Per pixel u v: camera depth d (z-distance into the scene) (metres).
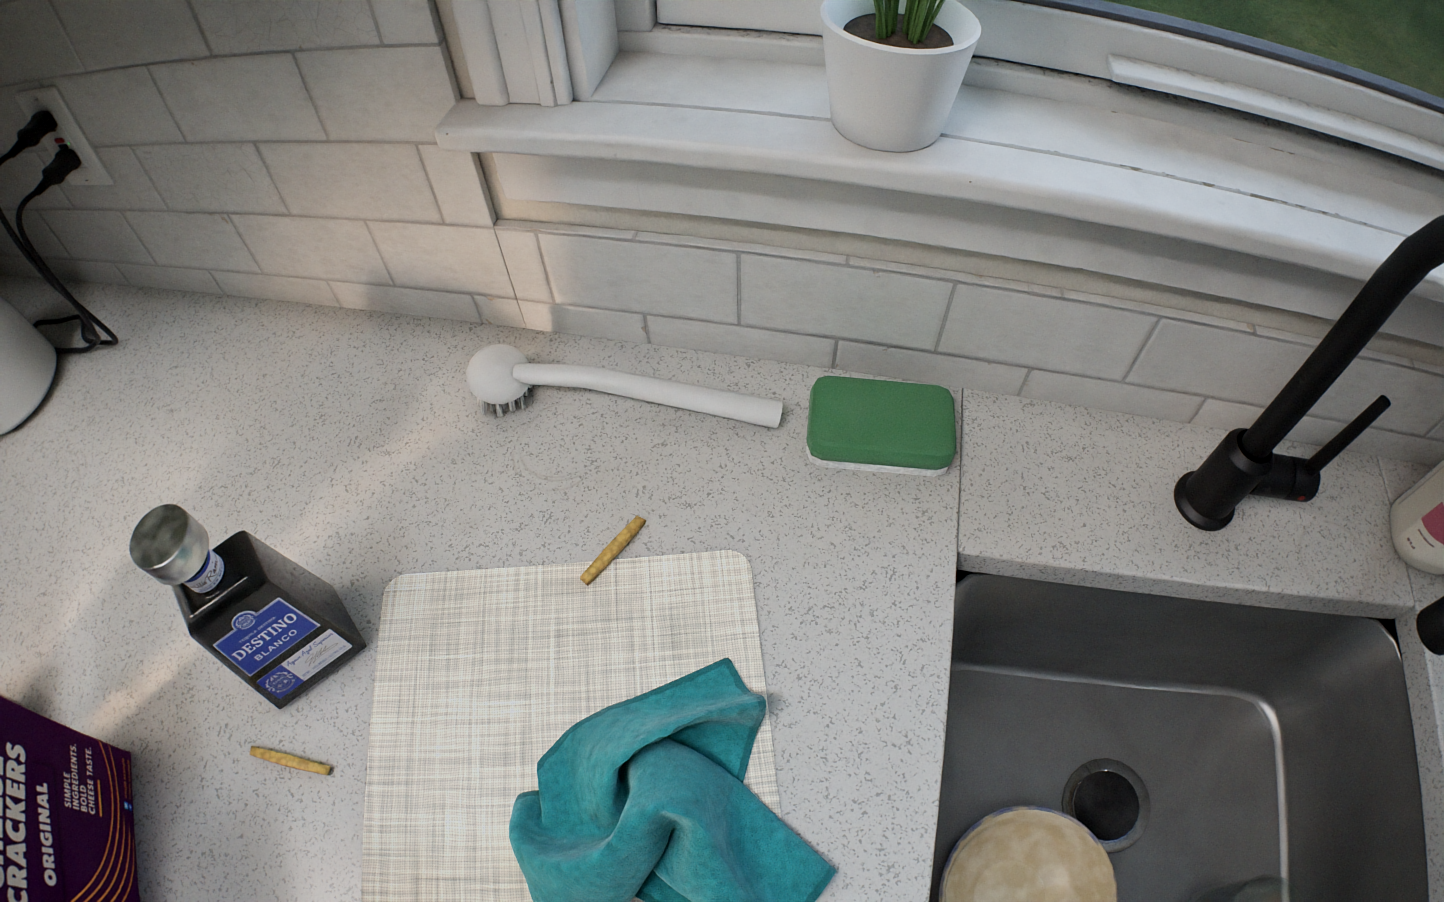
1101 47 0.440
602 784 0.416
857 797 0.441
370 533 0.543
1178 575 0.522
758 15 0.472
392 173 0.527
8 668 0.460
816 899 0.398
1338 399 0.535
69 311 0.690
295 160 0.528
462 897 0.400
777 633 0.504
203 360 0.643
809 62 0.487
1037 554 0.535
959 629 0.639
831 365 0.627
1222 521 0.538
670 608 0.512
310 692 0.471
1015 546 0.539
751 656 0.492
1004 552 0.536
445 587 0.518
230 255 0.637
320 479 0.569
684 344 0.638
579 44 0.432
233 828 0.414
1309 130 0.445
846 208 0.490
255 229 0.602
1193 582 0.520
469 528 0.547
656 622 0.506
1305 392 0.423
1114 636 0.615
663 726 0.432
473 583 0.520
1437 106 0.398
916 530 0.547
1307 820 0.562
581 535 0.545
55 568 0.514
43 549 0.523
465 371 0.631
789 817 0.435
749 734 0.460
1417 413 0.524
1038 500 0.560
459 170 0.517
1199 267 0.465
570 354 0.641
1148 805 0.613
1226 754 0.635
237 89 0.474
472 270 0.605
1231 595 0.527
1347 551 0.528
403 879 0.404
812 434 0.560
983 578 0.561
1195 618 0.569
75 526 0.538
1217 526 0.538
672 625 0.505
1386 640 0.518
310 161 0.527
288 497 0.559
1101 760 0.640
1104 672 0.679
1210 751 0.638
